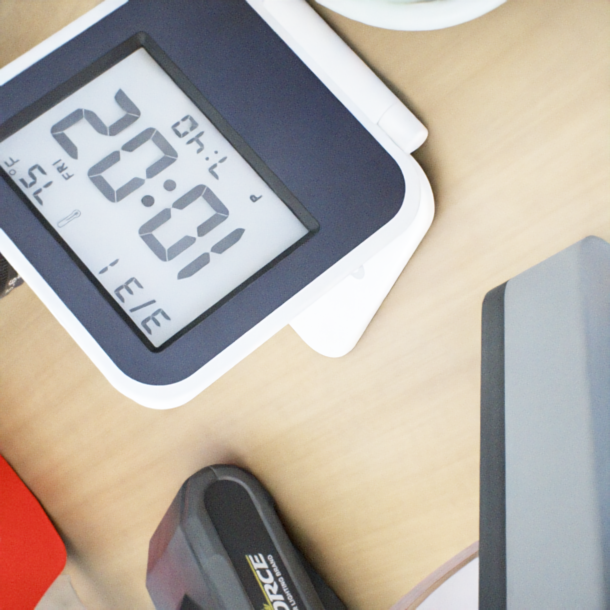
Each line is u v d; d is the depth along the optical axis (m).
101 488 0.461
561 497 0.067
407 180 0.282
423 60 0.279
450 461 0.328
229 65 0.288
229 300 0.270
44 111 0.284
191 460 0.412
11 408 0.482
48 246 0.271
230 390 0.381
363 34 0.287
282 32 0.292
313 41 0.289
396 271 0.305
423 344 0.316
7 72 0.284
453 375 0.314
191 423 0.403
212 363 0.265
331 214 0.278
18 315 0.449
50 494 0.491
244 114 0.285
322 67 0.290
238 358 0.266
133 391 0.262
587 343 0.073
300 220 0.280
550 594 0.063
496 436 0.073
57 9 0.359
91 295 0.268
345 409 0.348
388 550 0.361
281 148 0.283
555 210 0.272
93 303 0.268
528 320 0.078
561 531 0.065
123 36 0.289
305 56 0.291
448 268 0.300
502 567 0.066
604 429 0.069
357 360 0.336
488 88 0.270
